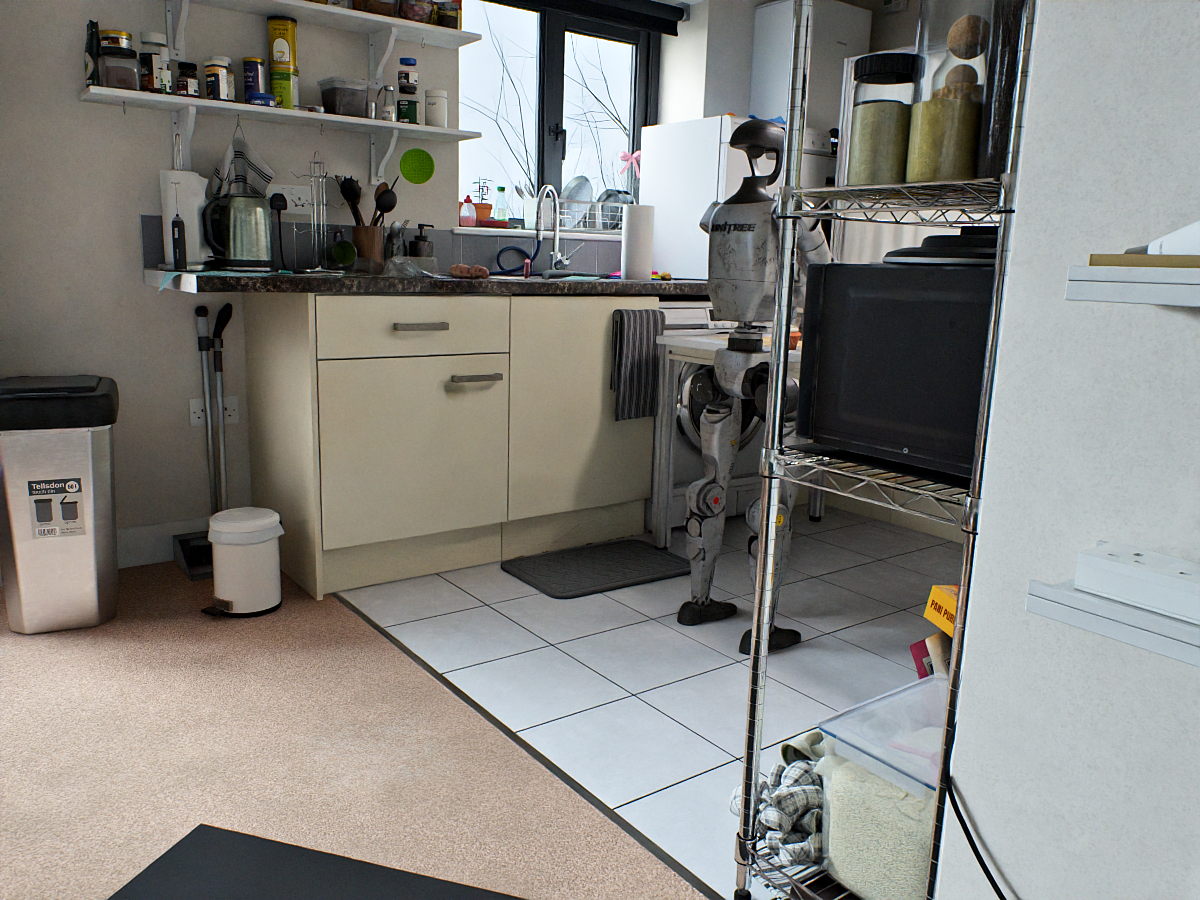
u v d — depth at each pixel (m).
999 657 0.981
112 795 1.692
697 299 3.520
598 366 3.115
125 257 2.760
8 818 1.615
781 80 3.938
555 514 3.161
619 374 3.119
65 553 2.365
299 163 3.009
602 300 3.077
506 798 1.720
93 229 2.699
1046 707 0.944
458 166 3.338
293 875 1.455
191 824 1.614
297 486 2.715
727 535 3.438
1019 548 0.952
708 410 2.524
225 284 2.351
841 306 1.241
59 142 2.613
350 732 1.940
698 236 3.533
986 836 1.013
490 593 2.770
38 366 2.678
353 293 2.593
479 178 3.611
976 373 1.089
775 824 1.375
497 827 1.631
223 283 2.348
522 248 3.543
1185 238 0.728
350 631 2.460
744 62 4.043
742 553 3.228
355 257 2.996
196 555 2.910
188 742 1.882
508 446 2.965
